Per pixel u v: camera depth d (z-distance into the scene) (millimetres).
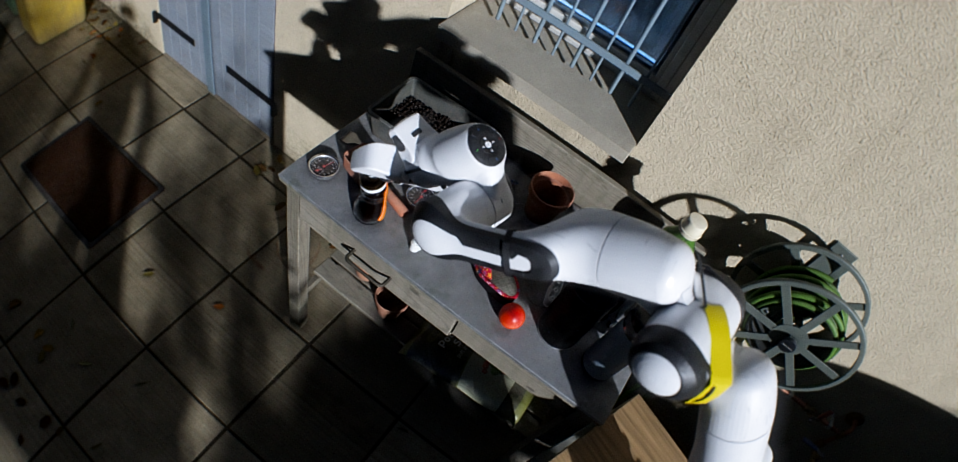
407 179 975
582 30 1450
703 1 1218
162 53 2427
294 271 1571
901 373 1254
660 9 1162
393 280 1254
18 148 1873
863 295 1203
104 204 1884
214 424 1618
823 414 1394
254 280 1939
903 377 1256
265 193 2157
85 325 1629
